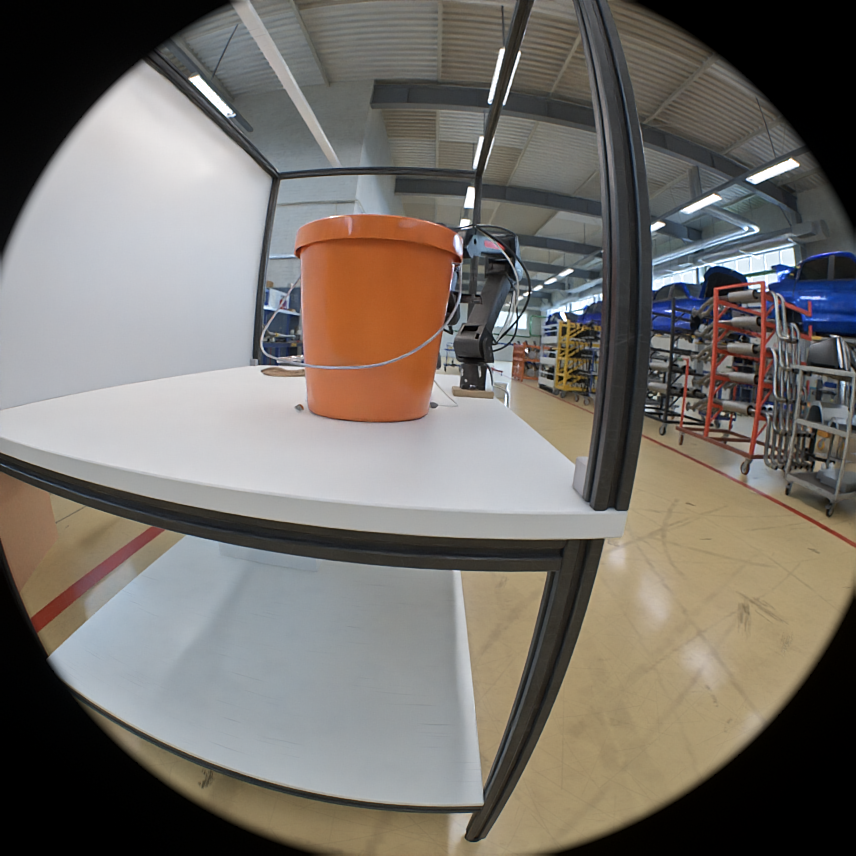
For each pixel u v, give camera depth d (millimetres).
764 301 2586
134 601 702
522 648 1058
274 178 1561
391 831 425
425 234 521
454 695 618
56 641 620
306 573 1010
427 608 909
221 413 565
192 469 309
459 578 1058
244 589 882
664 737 612
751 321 2876
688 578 1382
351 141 7031
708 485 2654
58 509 1379
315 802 474
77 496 298
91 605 860
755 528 1793
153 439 383
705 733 575
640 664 921
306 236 530
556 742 674
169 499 285
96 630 548
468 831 403
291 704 546
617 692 821
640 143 241
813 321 3947
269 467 340
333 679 633
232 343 1475
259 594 875
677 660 902
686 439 4537
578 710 776
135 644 565
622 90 234
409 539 298
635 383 271
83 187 519
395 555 300
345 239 511
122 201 677
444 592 984
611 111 237
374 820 450
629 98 234
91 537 1259
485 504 295
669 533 1849
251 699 533
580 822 417
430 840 406
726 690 705
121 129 559
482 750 668
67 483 304
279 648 695
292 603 864
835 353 1861
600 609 1242
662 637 1032
